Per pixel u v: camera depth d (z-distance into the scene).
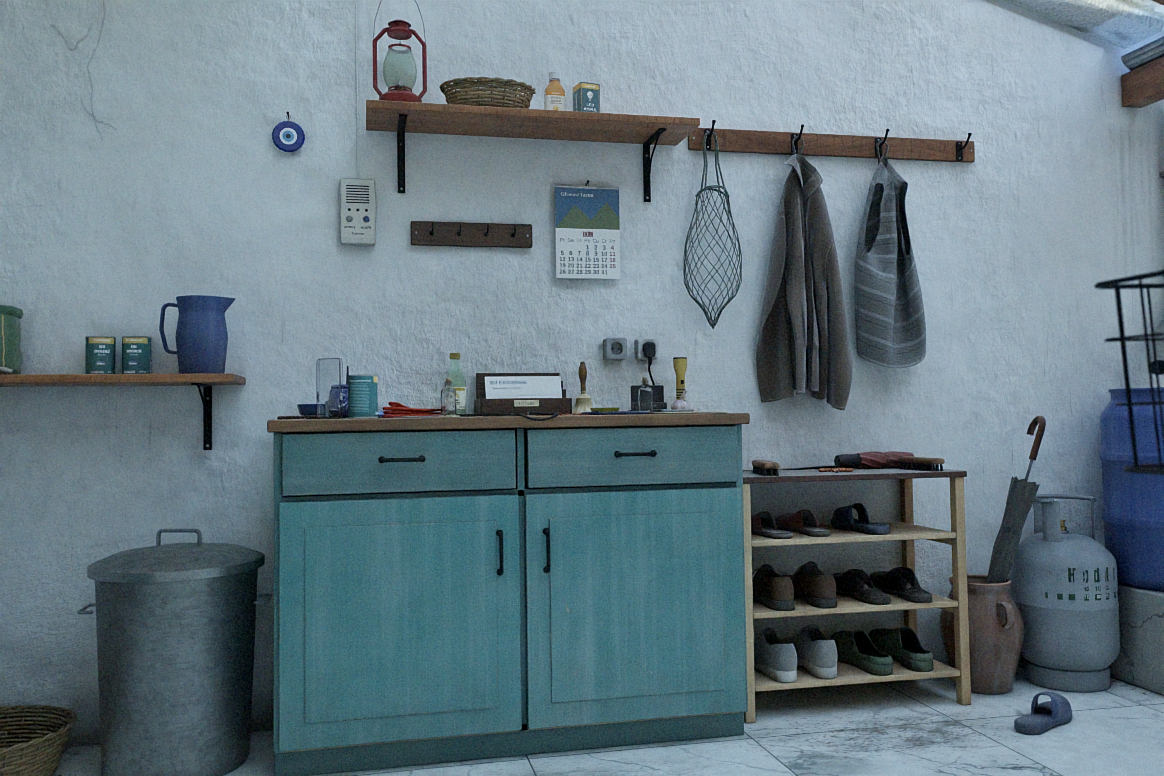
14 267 2.642
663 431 2.550
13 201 2.647
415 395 2.861
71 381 2.421
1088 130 3.395
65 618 2.637
